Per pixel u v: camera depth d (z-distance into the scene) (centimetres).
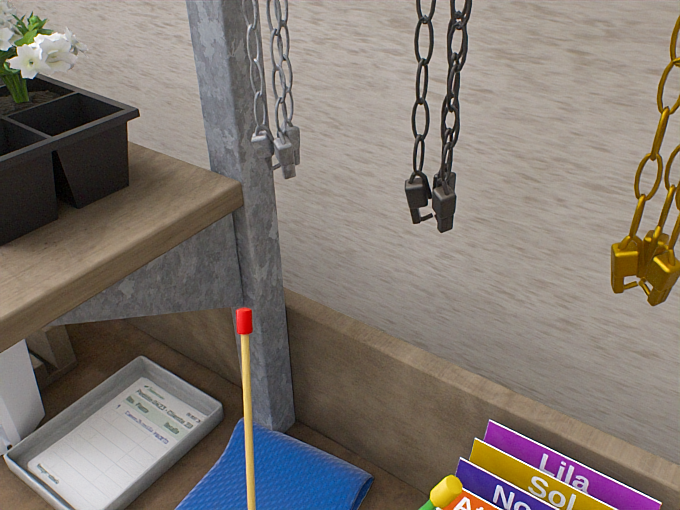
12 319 37.0
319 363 62.0
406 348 55.6
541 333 65.1
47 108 47.1
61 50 42.3
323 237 77.7
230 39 43.9
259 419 66.5
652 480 44.7
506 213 60.8
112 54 85.3
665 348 57.6
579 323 61.8
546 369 66.9
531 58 52.4
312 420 67.8
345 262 77.5
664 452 63.1
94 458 65.5
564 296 61.3
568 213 57.0
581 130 52.7
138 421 69.3
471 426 53.3
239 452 65.2
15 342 37.6
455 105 31.3
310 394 65.6
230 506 60.7
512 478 46.9
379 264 74.2
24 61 41.4
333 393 63.0
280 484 62.4
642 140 50.2
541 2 49.8
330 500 60.5
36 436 66.6
